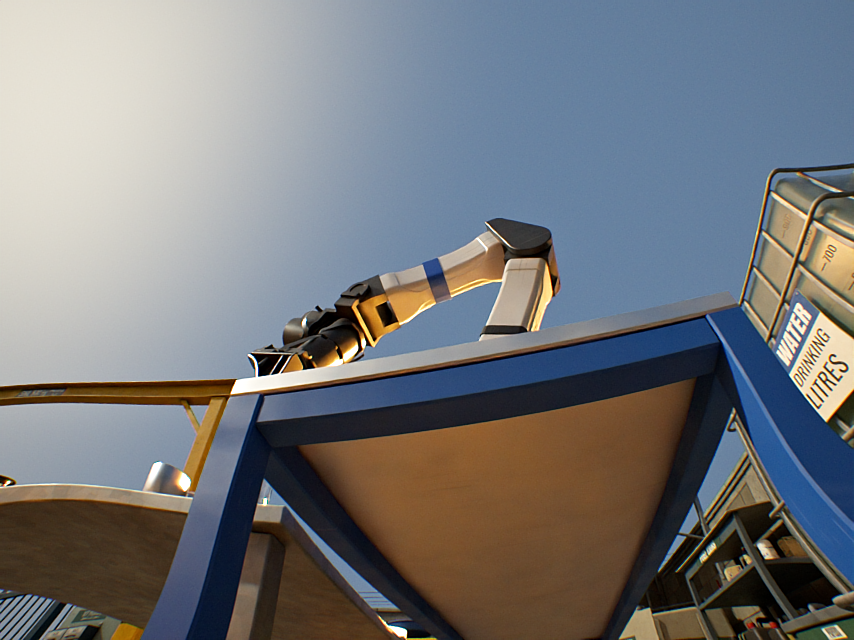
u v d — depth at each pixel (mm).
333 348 598
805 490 143
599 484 337
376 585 413
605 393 234
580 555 431
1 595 5303
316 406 252
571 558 435
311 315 692
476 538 389
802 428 157
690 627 3007
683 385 270
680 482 303
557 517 369
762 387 181
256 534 315
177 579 169
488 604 534
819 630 1638
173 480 374
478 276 676
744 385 191
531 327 533
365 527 376
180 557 179
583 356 236
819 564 990
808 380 980
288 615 492
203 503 206
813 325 954
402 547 402
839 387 877
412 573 448
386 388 252
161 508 318
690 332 228
